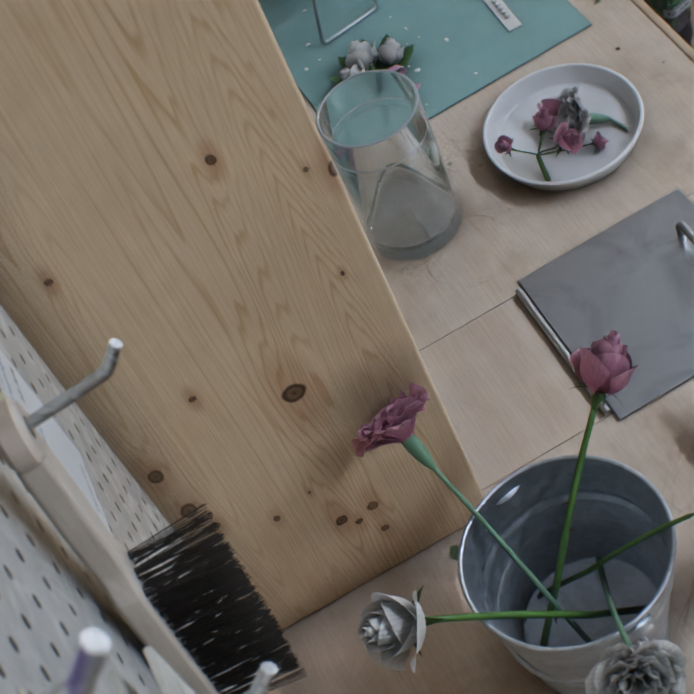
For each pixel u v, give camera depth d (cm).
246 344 109.2
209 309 105.4
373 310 112.2
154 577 75.6
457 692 127.0
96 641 29.2
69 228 95.6
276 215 102.2
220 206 99.6
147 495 115.6
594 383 115.2
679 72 159.5
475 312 149.3
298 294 108.0
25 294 97.7
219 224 100.6
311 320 110.3
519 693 125.3
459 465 129.3
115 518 93.0
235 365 110.1
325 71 175.0
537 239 152.2
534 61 166.6
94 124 91.1
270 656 82.6
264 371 111.8
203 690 80.7
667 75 159.8
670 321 141.5
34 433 65.7
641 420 136.8
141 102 91.5
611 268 147.0
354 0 180.8
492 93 165.6
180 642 77.8
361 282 109.8
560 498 122.9
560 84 162.7
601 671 99.3
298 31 180.5
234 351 109.1
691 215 147.7
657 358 139.6
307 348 112.0
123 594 72.8
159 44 89.2
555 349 144.0
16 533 65.4
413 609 107.5
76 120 90.4
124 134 92.6
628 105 158.2
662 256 146.0
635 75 161.1
